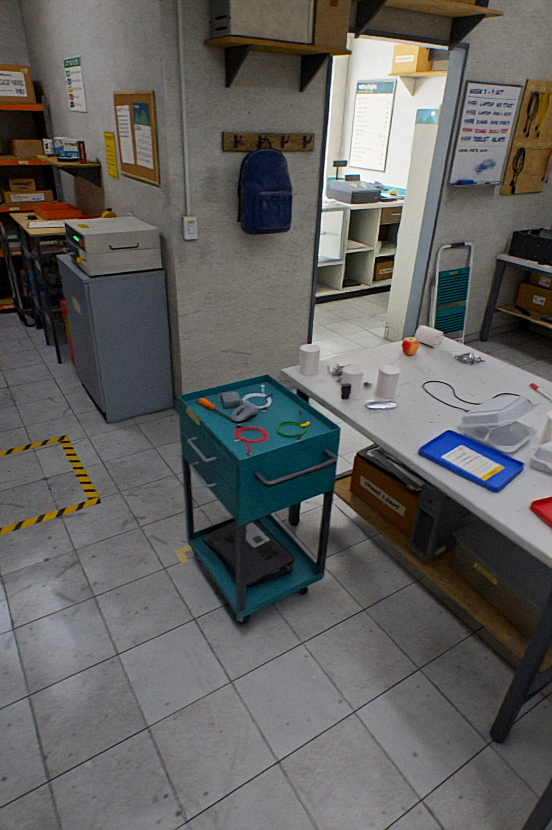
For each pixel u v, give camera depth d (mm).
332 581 2200
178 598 2097
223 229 2928
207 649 1903
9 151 4713
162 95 2492
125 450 2989
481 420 1627
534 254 4105
